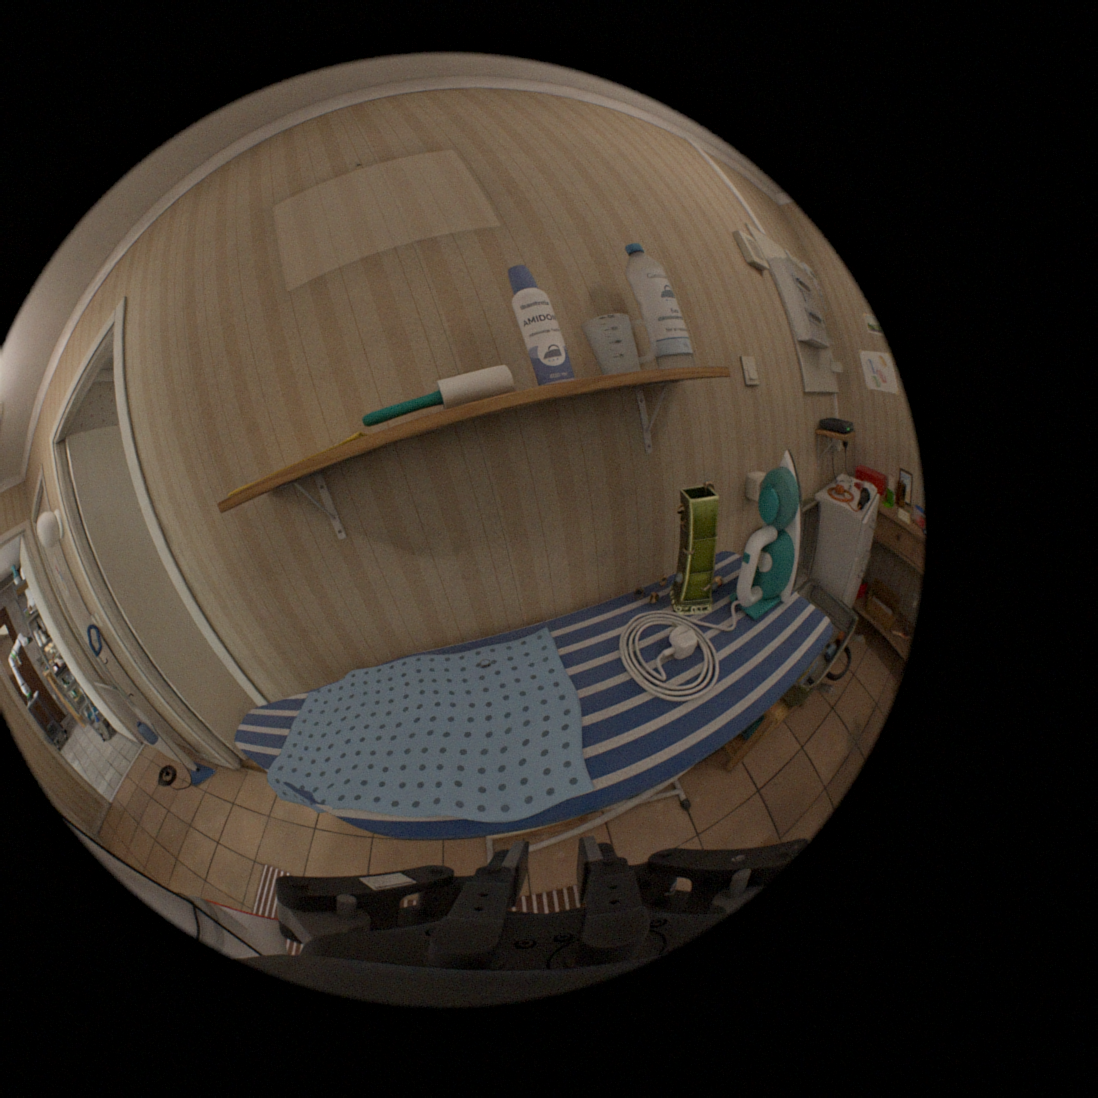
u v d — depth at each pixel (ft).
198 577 1.902
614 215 0.952
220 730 3.481
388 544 1.779
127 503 2.924
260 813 2.568
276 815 2.583
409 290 1.270
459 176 0.914
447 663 1.704
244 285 1.169
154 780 2.510
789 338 1.000
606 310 1.265
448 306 1.308
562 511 1.701
